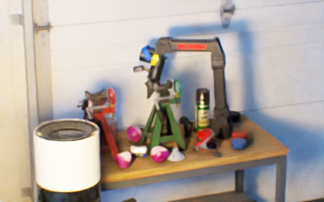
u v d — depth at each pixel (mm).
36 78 4037
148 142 3975
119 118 4254
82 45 4064
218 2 4236
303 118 4631
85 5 4006
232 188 4616
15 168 4206
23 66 4055
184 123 4005
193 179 4514
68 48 4045
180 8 4176
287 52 4464
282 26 4404
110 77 4166
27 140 4181
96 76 4139
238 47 4355
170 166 3731
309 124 4657
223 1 4241
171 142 3975
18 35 4000
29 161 4220
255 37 4371
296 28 4434
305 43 4483
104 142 3882
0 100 4070
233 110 4465
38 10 3934
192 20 4219
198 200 4328
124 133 4076
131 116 4273
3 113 4095
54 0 3948
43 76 4046
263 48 4405
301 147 4686
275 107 4548
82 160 3230
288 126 4614
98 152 3302
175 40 3909
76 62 4081
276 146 3932
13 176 4216
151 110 3893
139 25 4131
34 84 4004
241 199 4339
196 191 4544
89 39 4066
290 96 4558
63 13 3982
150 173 3706
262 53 4415
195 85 4341
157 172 3717
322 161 4764
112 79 4173
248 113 4502
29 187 4259
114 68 4156
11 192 4239
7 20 3960
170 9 4160
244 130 4111
